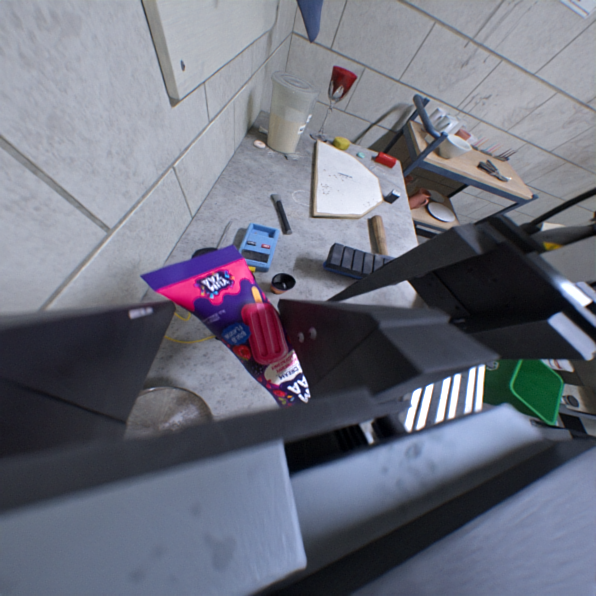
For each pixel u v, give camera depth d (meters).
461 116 1.051
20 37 0.111
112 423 0.054
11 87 0.113
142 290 0.317
